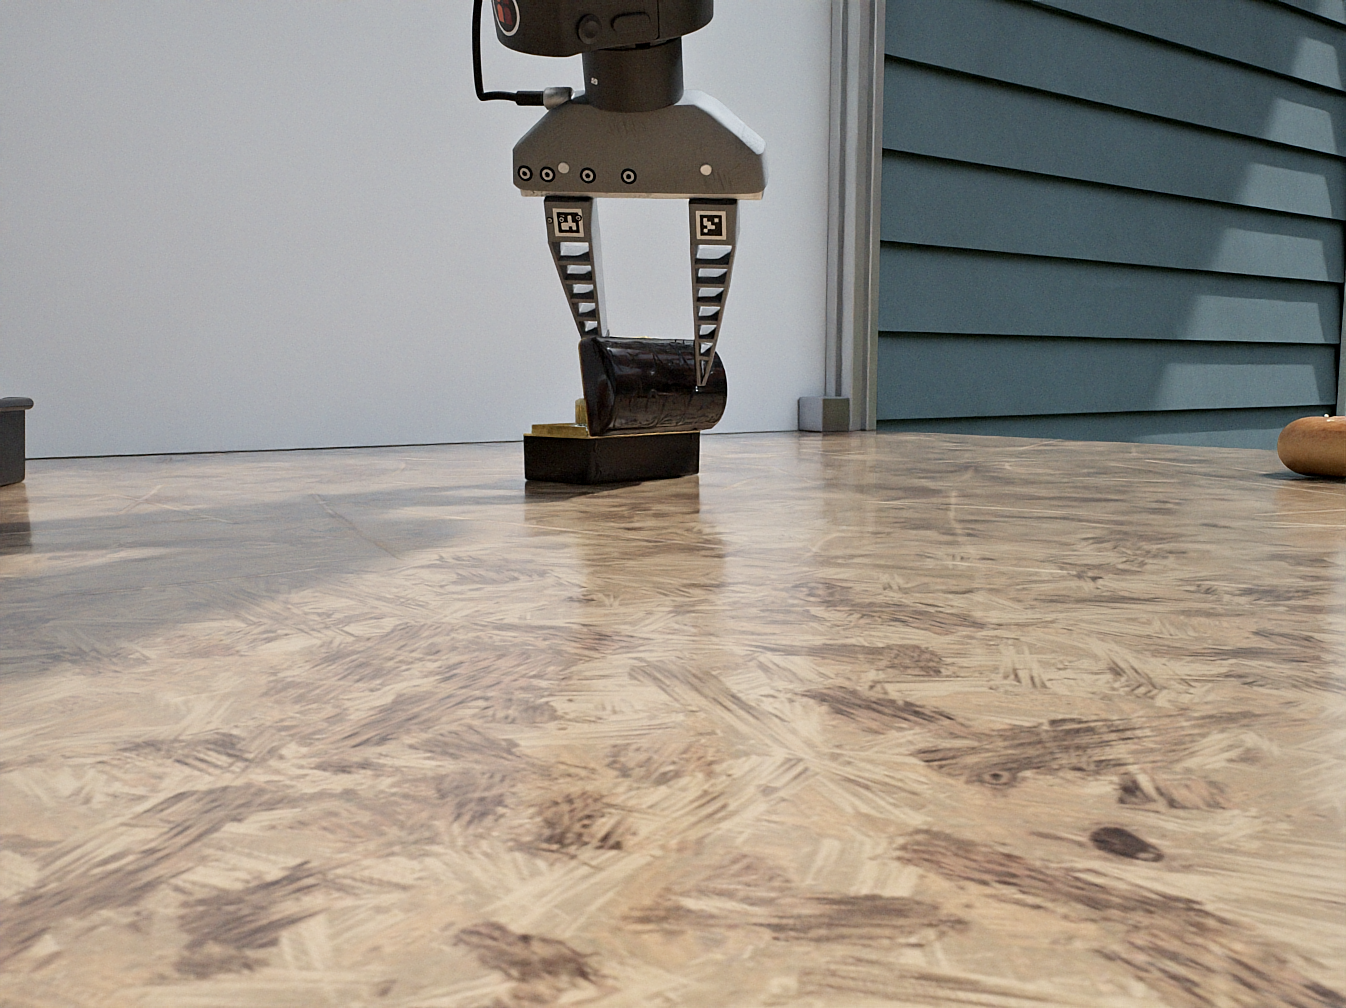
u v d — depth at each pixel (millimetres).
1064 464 849
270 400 971
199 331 934
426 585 365
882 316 1444
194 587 361
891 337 1468
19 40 847
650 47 585
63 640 291
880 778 193
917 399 1495
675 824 173
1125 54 1700
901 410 1477
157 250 911
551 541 460
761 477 740
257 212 953
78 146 874
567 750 207
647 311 1187
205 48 920
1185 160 1810
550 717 226
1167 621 316
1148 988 128
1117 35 1688
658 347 702
